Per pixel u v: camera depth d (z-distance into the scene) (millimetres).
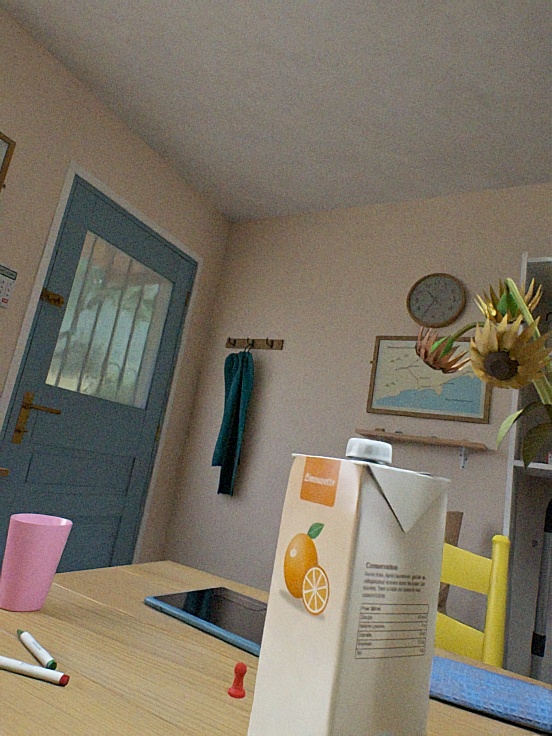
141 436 2588
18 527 569
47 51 2022
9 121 1897
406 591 250
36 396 2050
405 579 251
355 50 1769
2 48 1861
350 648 229
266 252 2995
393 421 2338
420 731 247
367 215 2718
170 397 2754
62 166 2107
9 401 1937
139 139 2482
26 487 2044
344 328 2598
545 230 2238
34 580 567
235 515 2611
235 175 2671
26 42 1942
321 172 2512
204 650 543
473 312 2295
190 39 1845
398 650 244
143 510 2620
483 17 1568
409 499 256
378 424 2370
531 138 2038
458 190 2463
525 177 2281
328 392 2543
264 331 2843
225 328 2989
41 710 373
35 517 628
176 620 623
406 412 2300
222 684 469
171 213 2711
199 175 2731
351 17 1646
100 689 419
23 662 426
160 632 573
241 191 2818
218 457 2614
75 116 2152
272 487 2551
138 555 2592
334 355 2584
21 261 1965
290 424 2599
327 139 2259
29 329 1996
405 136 2153
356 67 1840
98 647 503
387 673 239
